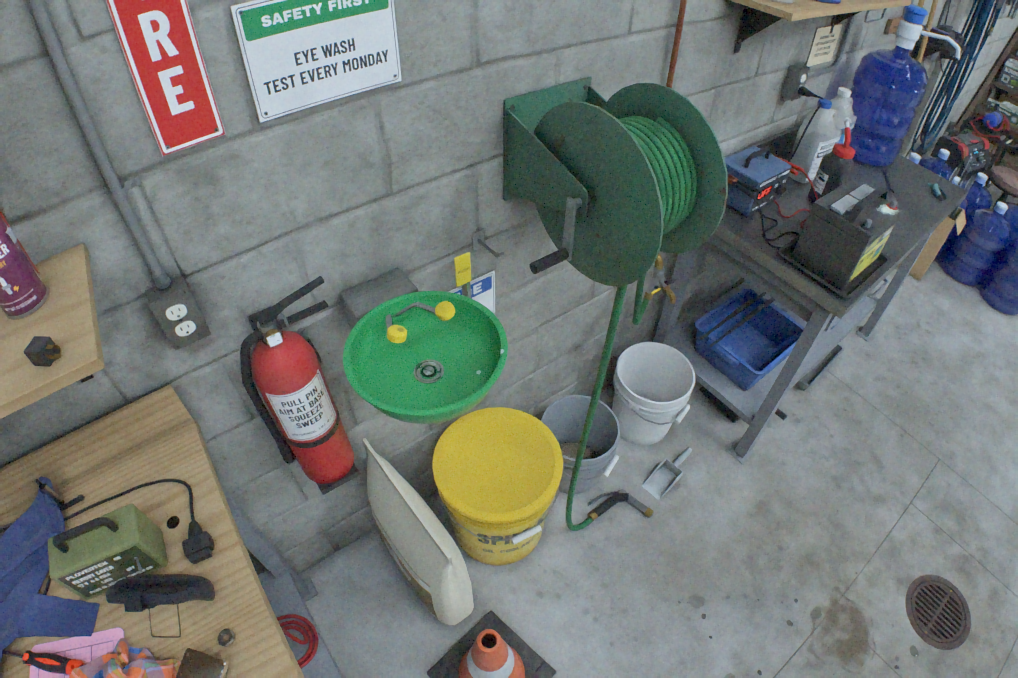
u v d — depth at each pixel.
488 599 1.611
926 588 1.562
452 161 1.064
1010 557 1.589
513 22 0.947
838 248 1.318
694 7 1.194
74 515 0.842
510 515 1.373
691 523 1.780
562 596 1.616
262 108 0.772
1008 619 1.435
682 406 1.849
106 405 0.892
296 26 0.727
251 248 0.912
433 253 1.184
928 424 2.030
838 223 1.289
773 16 1.251
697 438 2.022
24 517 0.813
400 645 1.506
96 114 0.632
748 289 2.114
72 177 0.656
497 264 1.336
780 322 2.033
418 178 1.039
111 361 0.853
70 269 0.667
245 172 0.821
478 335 1.081
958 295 2.612
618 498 1.825
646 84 0.988
